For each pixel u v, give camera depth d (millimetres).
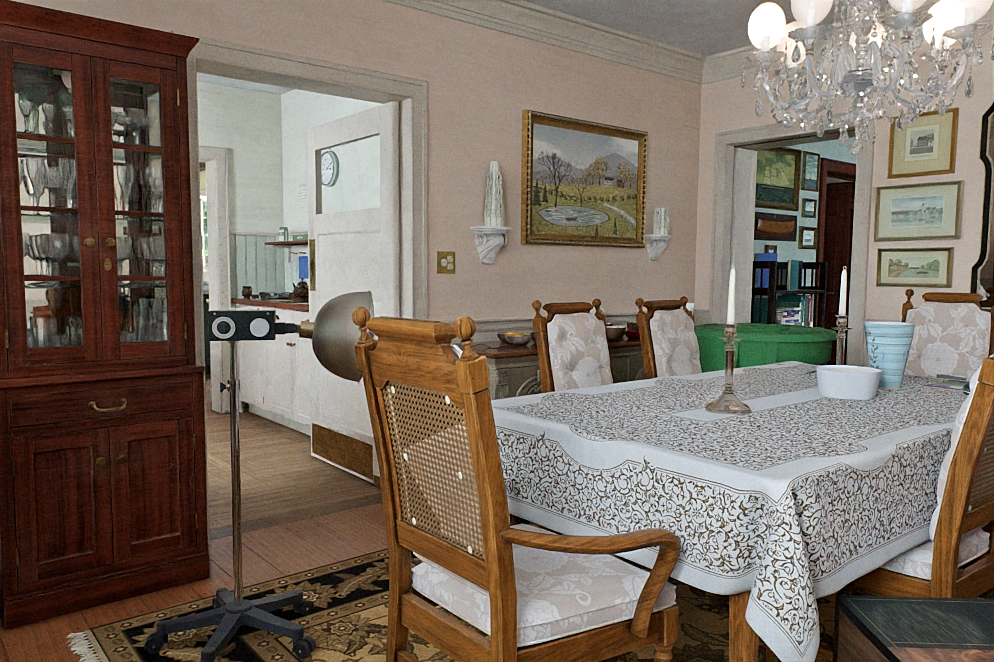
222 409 5994
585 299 4526
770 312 5307
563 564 1706
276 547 3144
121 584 2638
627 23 4286
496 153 4013
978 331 3444
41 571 2491
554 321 3004
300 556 3048
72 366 2542
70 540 2538
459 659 1539
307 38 3303
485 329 4039
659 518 1667
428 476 1551
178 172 2709
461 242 3911
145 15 2889
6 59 2366
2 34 2355
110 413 2585
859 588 1912
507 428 2058
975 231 3872
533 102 4151
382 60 3543
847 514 1582
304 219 5914
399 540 1683
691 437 1815
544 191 4231
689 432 1871
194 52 2999
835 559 1554
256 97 5999
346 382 4234
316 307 4481
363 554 3072
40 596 2484
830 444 1756
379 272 3894
